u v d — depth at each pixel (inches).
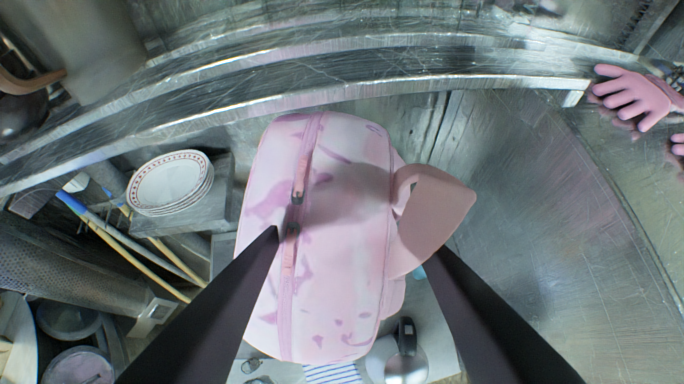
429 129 22.63
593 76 11.07
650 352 4.30
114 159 17.62
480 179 17.08
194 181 17.21
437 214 3.84
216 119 5.54
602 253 7.03
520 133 11.90
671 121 8.78
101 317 27.39
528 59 6.30
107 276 26.59
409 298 27.43
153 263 41.31
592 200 7.56
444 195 3.51
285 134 7.19
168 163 18.26
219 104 5.40
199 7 10.37
